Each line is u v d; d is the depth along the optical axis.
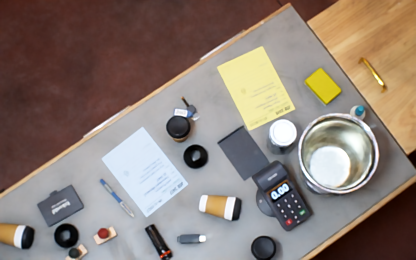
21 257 2.154
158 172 2.213
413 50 2.303
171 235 2.169
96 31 3.306
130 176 2.210
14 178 3.147
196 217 2.181
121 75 3.255
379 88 2.273
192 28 3.306
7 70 3.264
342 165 2.166
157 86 3.242
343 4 2.341
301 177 2.201
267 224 2.175
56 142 3.184
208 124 2.248
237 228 2.173
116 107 3.220
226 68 2.290
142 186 2.203
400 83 2.277
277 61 2.295
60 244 2.131
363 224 3.093
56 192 2.185
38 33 3.305
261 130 2.243
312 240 2.163
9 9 3.335
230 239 2.165
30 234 2.139
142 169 2.215
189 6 3.332
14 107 3.223
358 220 2.176
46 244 2.164
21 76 3.257
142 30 3.305
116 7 3.333
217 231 2.171
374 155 1.989
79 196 2.198
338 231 2.172
